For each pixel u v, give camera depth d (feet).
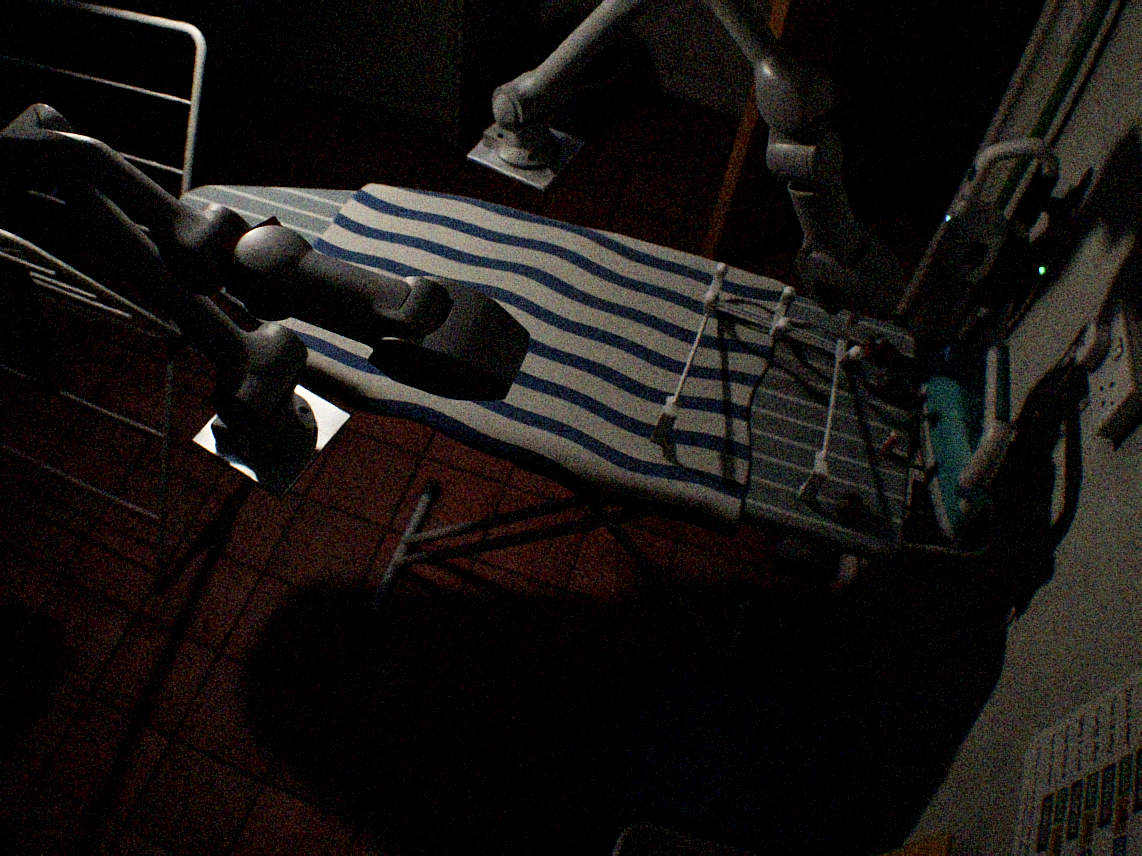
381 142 9.341
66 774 5.148
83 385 7.217
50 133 2.797
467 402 3.733
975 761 3.126
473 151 4.755
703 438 3.639
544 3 9.816
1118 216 3.409
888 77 7.769
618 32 3.836
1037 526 3.401
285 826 5.042
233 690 5.623
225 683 5.652
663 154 9.341
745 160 7.207
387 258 4.265
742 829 3.759
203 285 2.852
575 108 9.021
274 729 5.462
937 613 4.177
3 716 5.364
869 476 3.520
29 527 6.333
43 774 5.136
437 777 5.293
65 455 6.768
